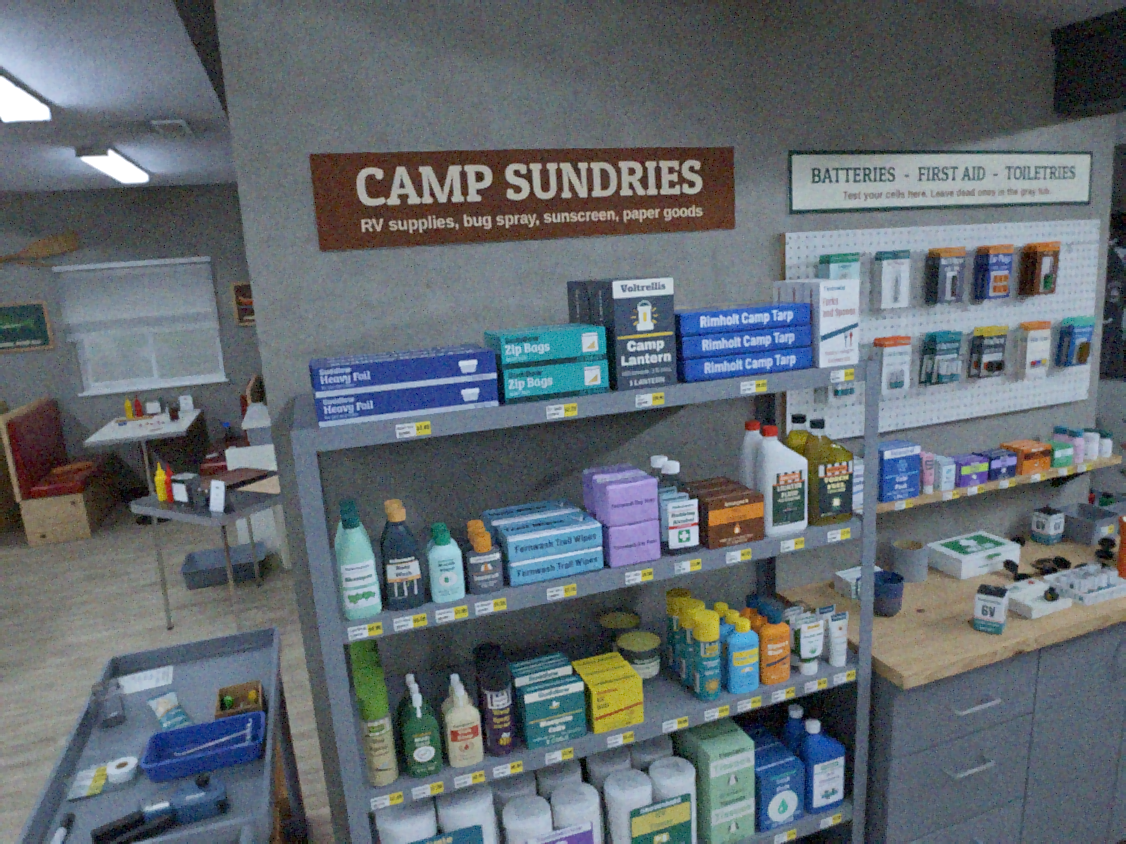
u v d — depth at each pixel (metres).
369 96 1.575
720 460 2.008
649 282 1.411
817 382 1.558
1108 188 2.292
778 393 2.029
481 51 1.631
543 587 1.439
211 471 6.026
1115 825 2.113
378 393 1.286
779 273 1.966
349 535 1.319
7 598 4.714
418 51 1.590
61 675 3.711
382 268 1.646
